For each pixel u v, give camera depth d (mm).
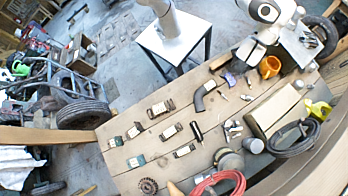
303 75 519
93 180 1414
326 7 1402
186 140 568
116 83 1771
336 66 707
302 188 98
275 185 136
